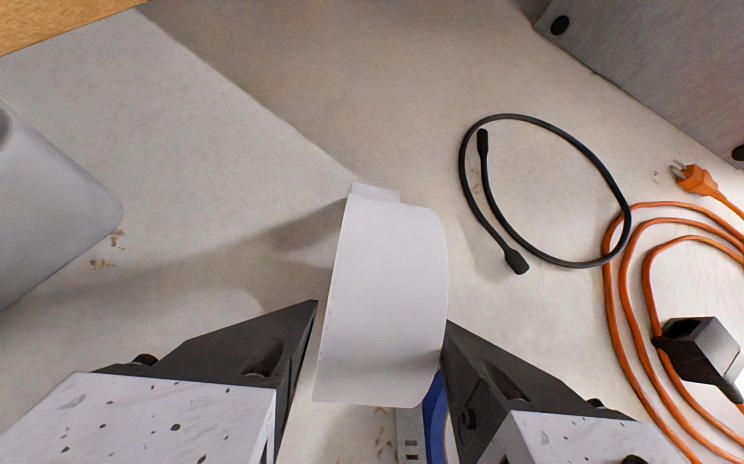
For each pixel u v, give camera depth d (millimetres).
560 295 244
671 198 325
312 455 166
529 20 410
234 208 212
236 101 249
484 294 229
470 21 376
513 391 75
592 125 346
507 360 95
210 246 198
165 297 181
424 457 165
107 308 172
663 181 334
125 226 192
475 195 266
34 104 210
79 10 88
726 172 369
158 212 199
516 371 88
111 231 183
